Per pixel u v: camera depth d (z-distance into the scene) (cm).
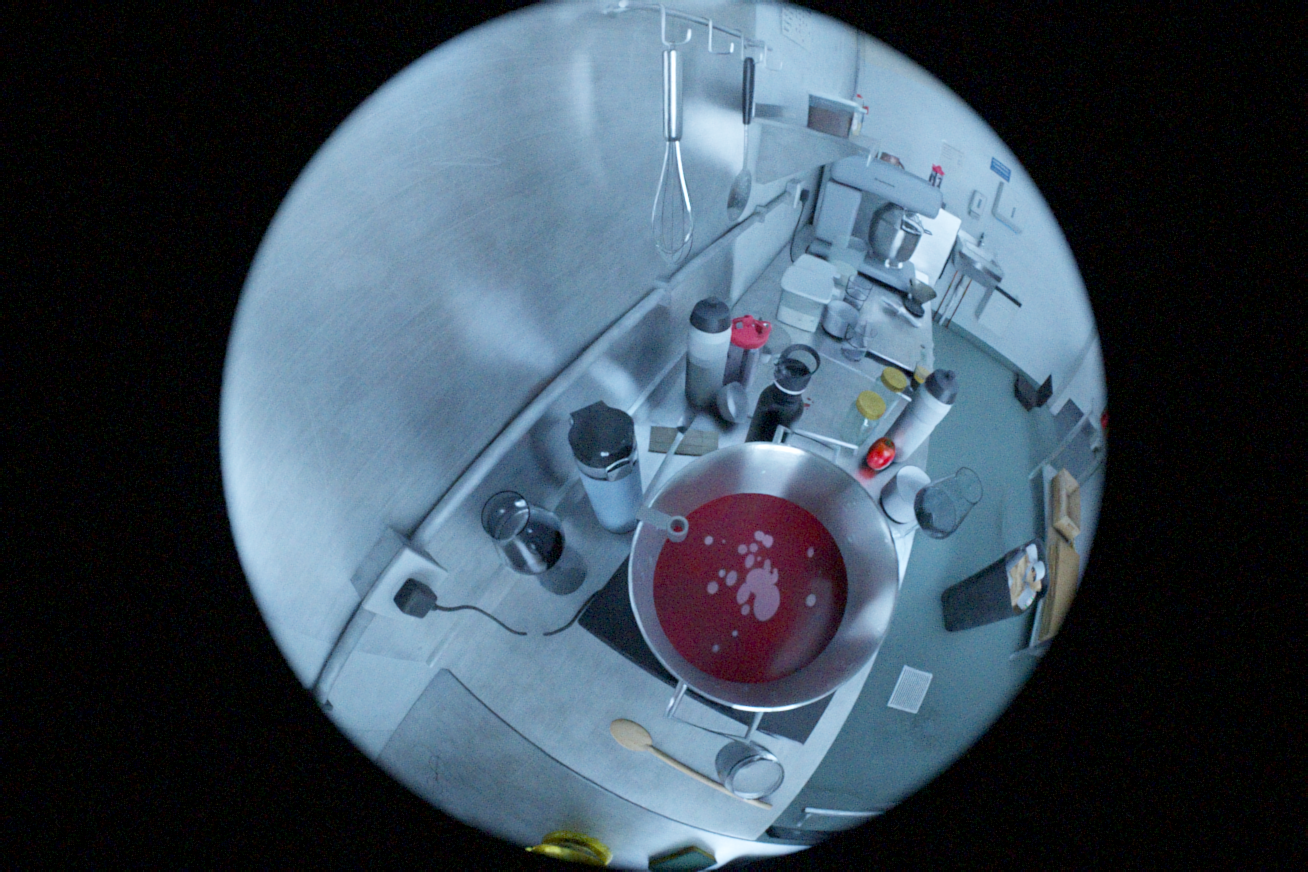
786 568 41.5
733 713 35.8
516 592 51.9
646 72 26.0
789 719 34.6
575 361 43.8
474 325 28.5
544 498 53.1
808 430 70.8
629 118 29.4
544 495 52.8
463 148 17.9
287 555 15.9
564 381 42.1
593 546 57.1
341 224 13.1
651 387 69.1
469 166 19.4
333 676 18.9
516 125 20.1
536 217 28.2
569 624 47.5
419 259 20.4
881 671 108.5
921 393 53.3
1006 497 151.1
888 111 145.6
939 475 163.1
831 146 51.7
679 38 24.7
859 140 51.4
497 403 35.8
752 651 35.6
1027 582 77.0
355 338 18.4
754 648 35.8
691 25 23.8
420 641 36.1
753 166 63.1
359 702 24.8
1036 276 149.1
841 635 34.6
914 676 103.5
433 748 32.4
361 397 20.8
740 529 44.8
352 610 24.1
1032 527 136.2
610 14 15.9
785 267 109.3
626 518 52.4
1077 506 107.0
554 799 30.6
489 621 48.5
